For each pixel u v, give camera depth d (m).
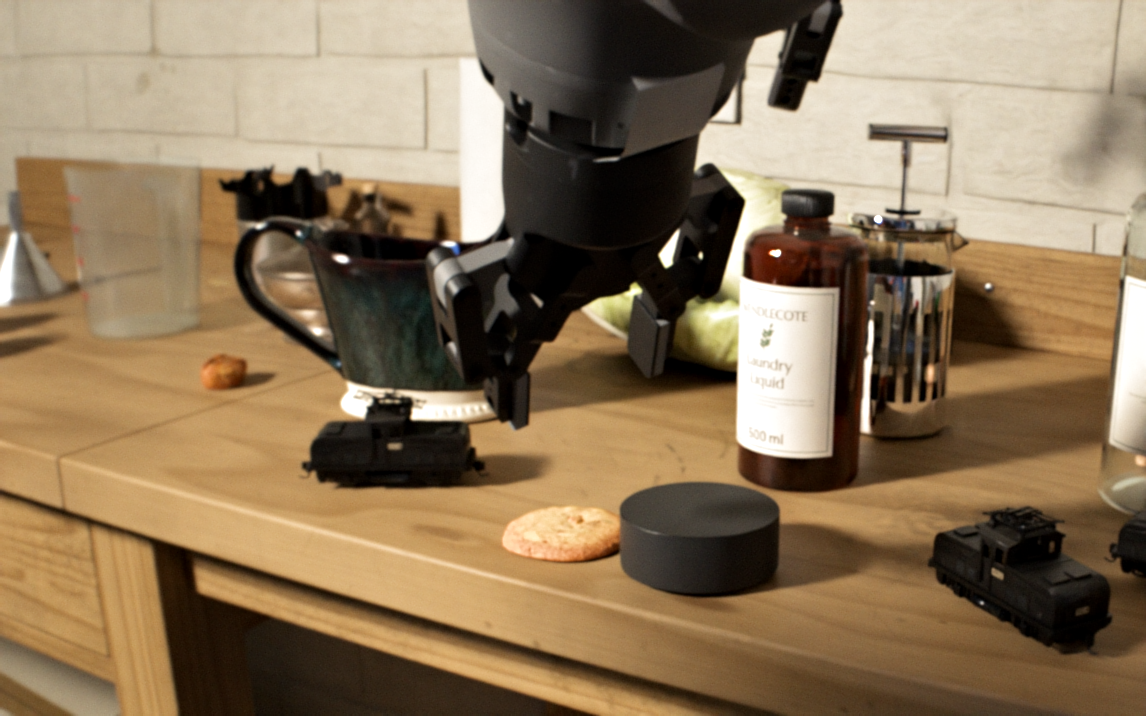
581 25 0.395
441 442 0.738
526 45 0.408
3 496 0.865
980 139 1.155
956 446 0.885
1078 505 0.786
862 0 1.160
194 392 0.910
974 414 0.961
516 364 0.544
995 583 0.611
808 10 0.388
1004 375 1.077
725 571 0.628
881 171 1.198
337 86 1.404
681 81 0.422
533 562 0.658
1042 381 1.065
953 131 1.166
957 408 0.974
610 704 0.720
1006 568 0.602
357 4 1.366
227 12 1.439
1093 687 0.564
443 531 0.689
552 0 0.388
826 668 0.582
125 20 1.508
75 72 1.567
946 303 0.875
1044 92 1.126
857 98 1.187
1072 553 0.712
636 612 0.613
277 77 1.434
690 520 0.639
